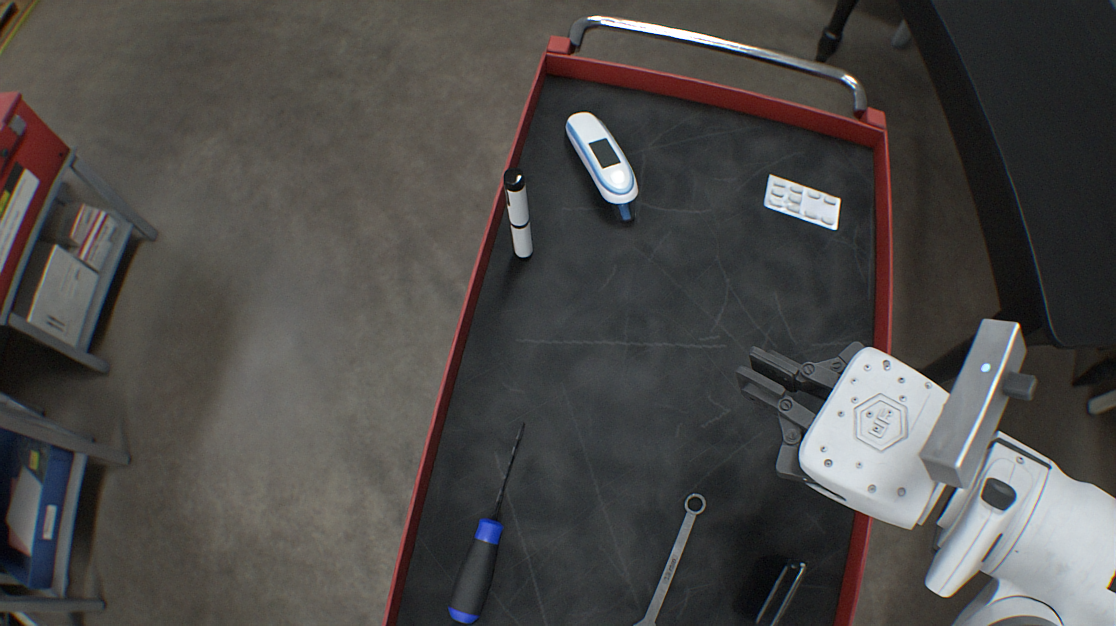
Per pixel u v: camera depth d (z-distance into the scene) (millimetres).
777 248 692
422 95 1758
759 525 595
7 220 988
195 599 1294
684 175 722
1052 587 273
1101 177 847
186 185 1680
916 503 342
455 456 620
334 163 1686
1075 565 262
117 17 2003
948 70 1029
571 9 1873
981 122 895
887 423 374
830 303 671
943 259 1589
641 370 648
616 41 1824
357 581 1330
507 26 1848
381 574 1337
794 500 602
